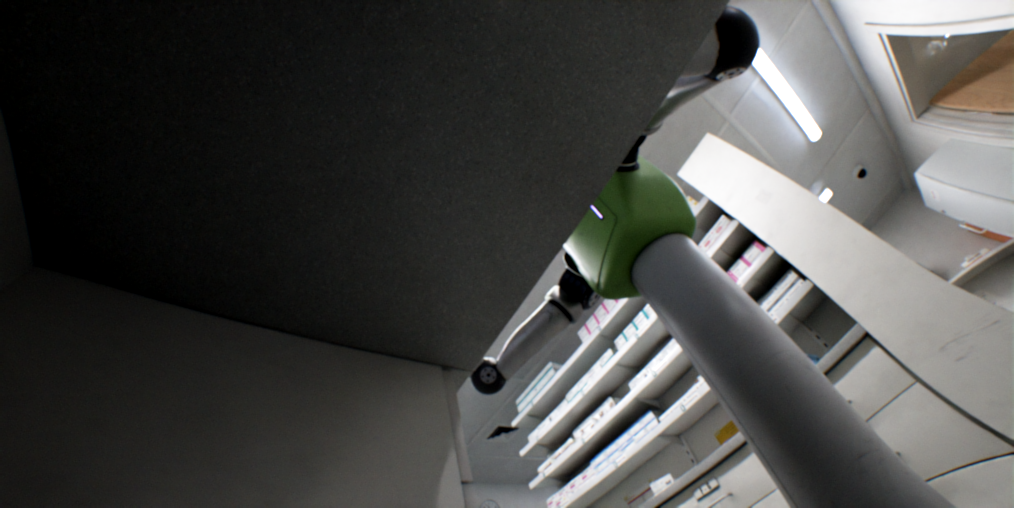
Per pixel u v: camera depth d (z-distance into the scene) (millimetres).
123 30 250
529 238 473
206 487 292
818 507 361
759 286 1676
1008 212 1762
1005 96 1701
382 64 324
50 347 293
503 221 450
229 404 364
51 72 252
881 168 2655
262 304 443
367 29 304
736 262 1783
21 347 280
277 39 290
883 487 324
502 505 4065
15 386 259
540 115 384
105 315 348
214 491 293
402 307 494
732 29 402
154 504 257
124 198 328
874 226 3116
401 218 419
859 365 975
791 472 404
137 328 362
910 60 1727
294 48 298
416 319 511
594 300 1036
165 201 342
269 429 369
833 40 1878
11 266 307
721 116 2055
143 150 309
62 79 256
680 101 564
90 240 341
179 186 338
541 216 458
